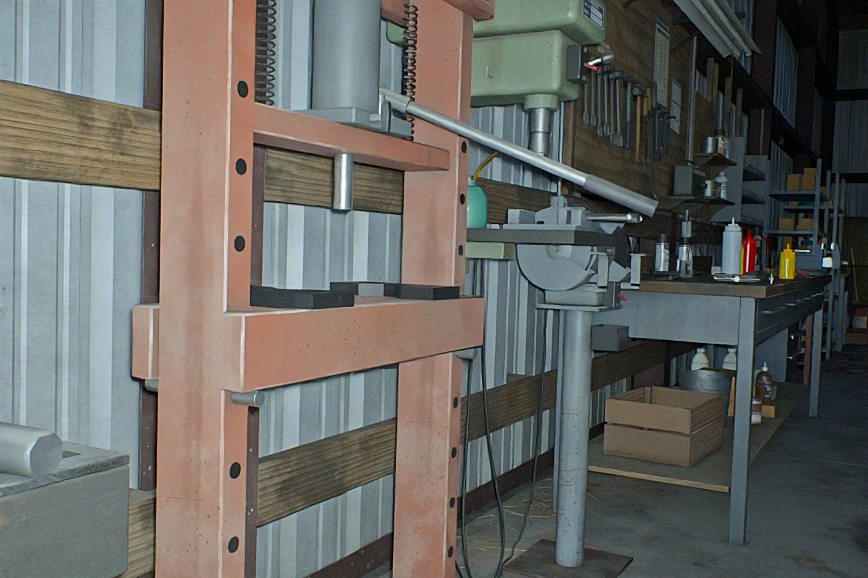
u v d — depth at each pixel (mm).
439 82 1644
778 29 9558
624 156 3933
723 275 3215
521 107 3412
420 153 1535
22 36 1502
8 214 1491
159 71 1759
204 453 1116
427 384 1676
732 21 4006
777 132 9442
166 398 1147
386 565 2633
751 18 7976
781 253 4026
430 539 1683
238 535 1137
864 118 14236
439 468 1668
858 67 14258
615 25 3716
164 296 1143
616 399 3343
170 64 1126
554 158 3798
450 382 1654
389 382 2636
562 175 1384
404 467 1708
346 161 1392
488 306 3295
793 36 10648
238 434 1127
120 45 1681
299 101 2202
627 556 2756
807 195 7810
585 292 2545
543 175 3653
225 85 1081
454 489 1691
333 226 2336
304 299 1179
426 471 1683
